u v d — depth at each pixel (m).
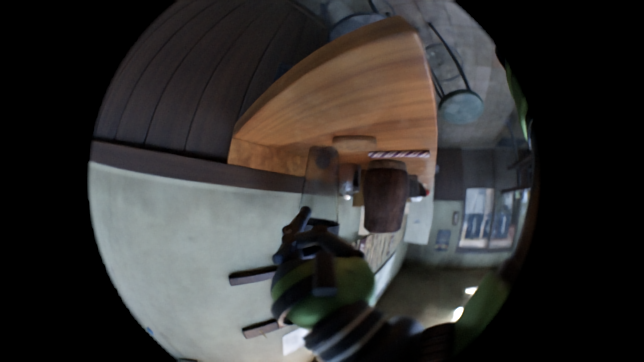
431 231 2.029
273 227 0.352
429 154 0.213
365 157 0.341
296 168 0.383
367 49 0.064
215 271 0.232
